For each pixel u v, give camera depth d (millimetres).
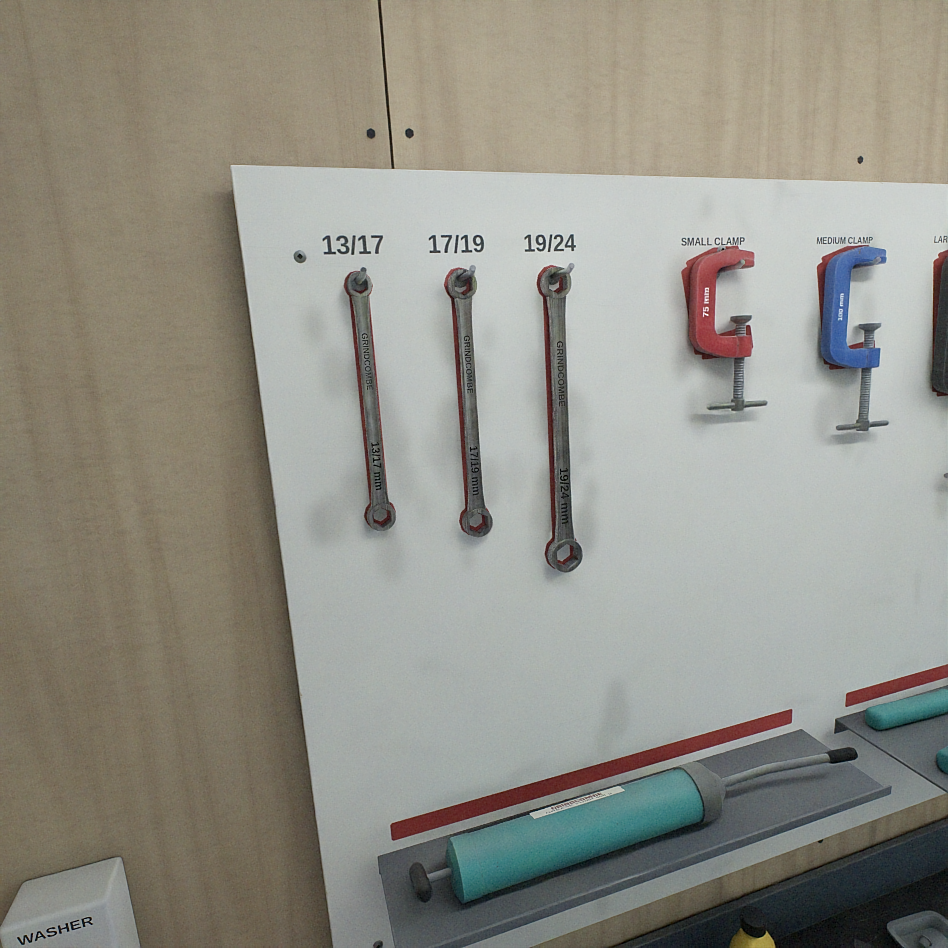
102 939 574
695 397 698
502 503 647
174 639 604
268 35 540
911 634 879
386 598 625
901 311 770
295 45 548
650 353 670
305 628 605
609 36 634
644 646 736
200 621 608
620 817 642
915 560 856
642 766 768
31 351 527
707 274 651
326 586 604
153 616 594
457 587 647
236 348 576
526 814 691
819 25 707
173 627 602
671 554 725
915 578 862
